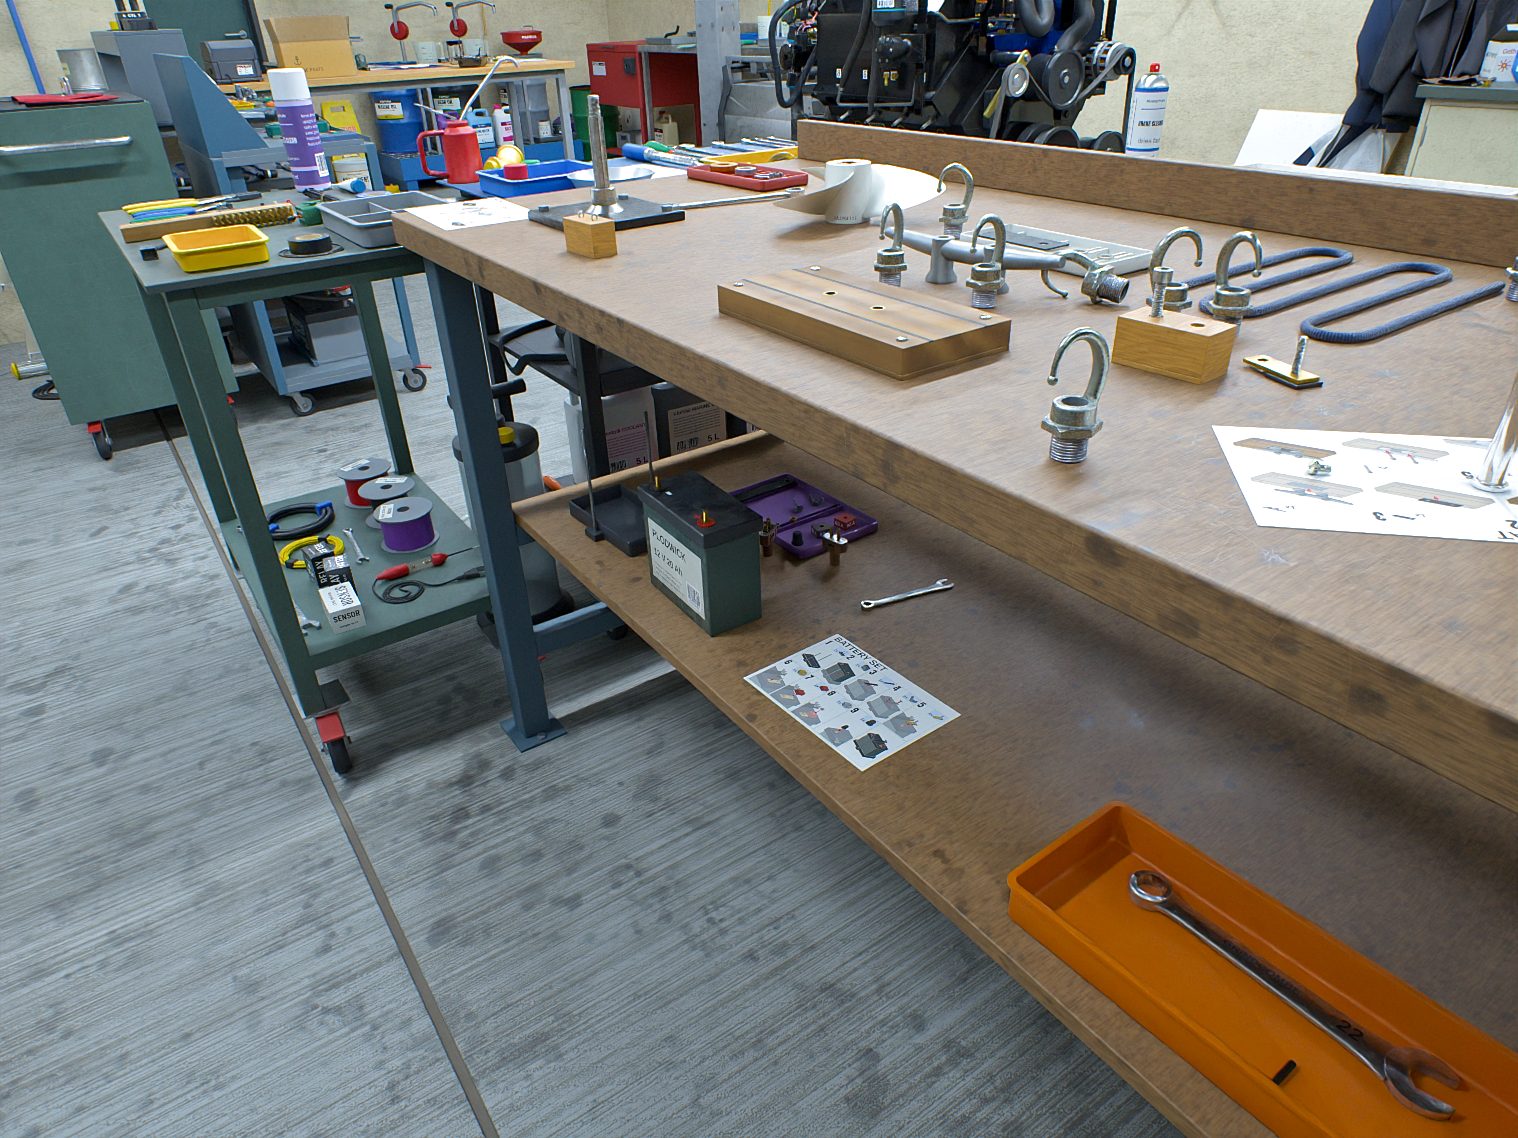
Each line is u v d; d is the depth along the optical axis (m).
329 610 1.641
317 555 1.768
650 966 1.345
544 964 1.354
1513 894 0.859
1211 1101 0.709
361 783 1.686
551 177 1.707
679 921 1.409
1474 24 3.274
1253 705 1.095
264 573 1.505
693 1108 1.170
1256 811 0.955
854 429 0.639
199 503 2.703
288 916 1.442
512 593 1.626
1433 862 0.893
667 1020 1.273
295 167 1.851
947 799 0.984
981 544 1.434
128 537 2.525
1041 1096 1.168
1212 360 0.671
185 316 1.310
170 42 3.252
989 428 0.619
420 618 1.688
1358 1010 0.764
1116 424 0.617
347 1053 1.248
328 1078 1.220
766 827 1.563
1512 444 0.506
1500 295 0.833
